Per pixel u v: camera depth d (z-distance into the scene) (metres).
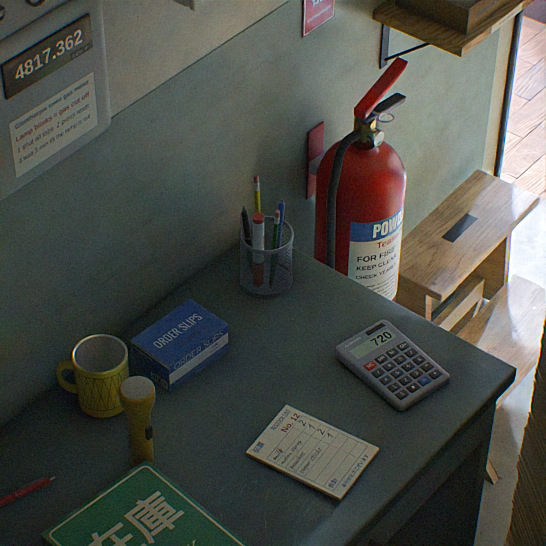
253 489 1.986
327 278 2.299
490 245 2.783
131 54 1.946
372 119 2.319
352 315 2.237
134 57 1.954
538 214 3.535
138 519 1.921
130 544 1.891
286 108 2.314
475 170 3.007
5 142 1.613
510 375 2.147
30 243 1.950
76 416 2.084
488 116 2.941
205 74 2.098
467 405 2.100
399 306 2.252
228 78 2.149
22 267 1.959
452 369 2.153
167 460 2.024
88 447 2.041
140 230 2.141
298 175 2.438
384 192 2.344
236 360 2.166
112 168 2.021
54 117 1.660
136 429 1.957
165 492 1.954
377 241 2.402
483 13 2.350
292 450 2.030
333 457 2.020
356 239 2.393
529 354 2.877
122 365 2.032
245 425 2.072
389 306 2.252
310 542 1.921
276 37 2.202
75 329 2.120
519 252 3.433
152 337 2.123
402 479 1.999
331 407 2.097
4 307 1.966
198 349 2.116
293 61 2.270
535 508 2.468
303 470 2.003
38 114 1.636
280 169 2.383
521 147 3.731
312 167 2.433
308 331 2.211
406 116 2.655
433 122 2.754
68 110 1.674
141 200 2.110
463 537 2.409
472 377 2.141
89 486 1.990
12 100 1.592
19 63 1.569
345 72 2.412
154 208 2.145
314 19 2.260
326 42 2.323
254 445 2.036
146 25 1.944
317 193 2.400
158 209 2.154
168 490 1.957
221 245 2.341
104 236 2.076
